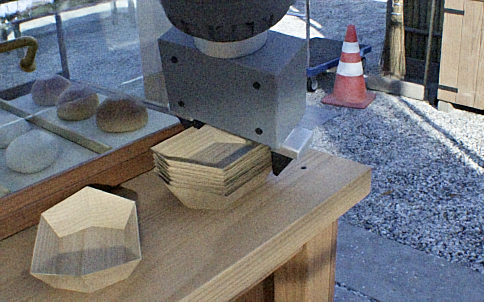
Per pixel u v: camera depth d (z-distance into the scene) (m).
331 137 2.745
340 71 3.118
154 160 0.474
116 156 0.479
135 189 0.497
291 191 0.484
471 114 2.984
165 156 0.475
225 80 0.421
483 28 2.652
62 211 0.430
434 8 3.090
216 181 0.433
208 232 0.429
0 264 0.393
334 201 0.481
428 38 3.434
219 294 0.386
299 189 0.487
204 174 0.431
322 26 5.097
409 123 2.876
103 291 0.364
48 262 0.382
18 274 0.381
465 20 2.703
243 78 0.409
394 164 2.439
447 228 1.977
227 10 0.351
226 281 0.388
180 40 0.427
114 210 0.438
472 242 1.861
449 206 2.093
